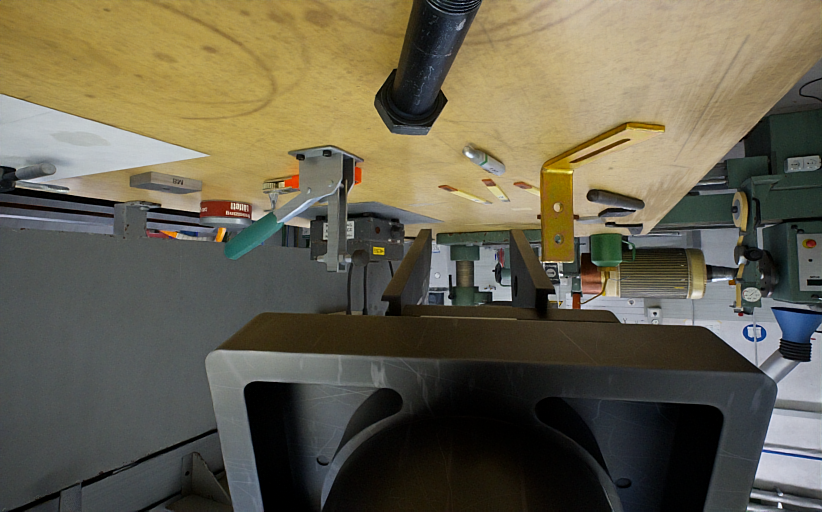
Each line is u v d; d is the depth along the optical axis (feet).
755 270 6.908
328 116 0.833
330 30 0.534
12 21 0.514
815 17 0.509
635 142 0.956
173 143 1.008
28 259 1.540
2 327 1.469
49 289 1.595
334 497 0.231
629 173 1.332
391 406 0.265
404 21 0.515
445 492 0.193
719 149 1.068
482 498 0.189
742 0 0.477
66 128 0.893
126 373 1.838
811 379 12.474
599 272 9.032
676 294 8.561
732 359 0.233
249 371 0.257
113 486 1.779
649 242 12.646
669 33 0.543
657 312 14.032
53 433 1.593
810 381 12.481
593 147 0.995
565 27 0.529
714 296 13.595
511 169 1.276
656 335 0.263
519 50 0.584
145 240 1.929
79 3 0.479
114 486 1.783
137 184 1.324
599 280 9.047
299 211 1.146
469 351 0.247
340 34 0.543
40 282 1.570
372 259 2.146
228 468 0.282
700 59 0.610
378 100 0.624
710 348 0.245
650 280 8.583
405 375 0.245
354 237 2.158
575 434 0.253
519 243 0.482
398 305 0.326
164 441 1.984
